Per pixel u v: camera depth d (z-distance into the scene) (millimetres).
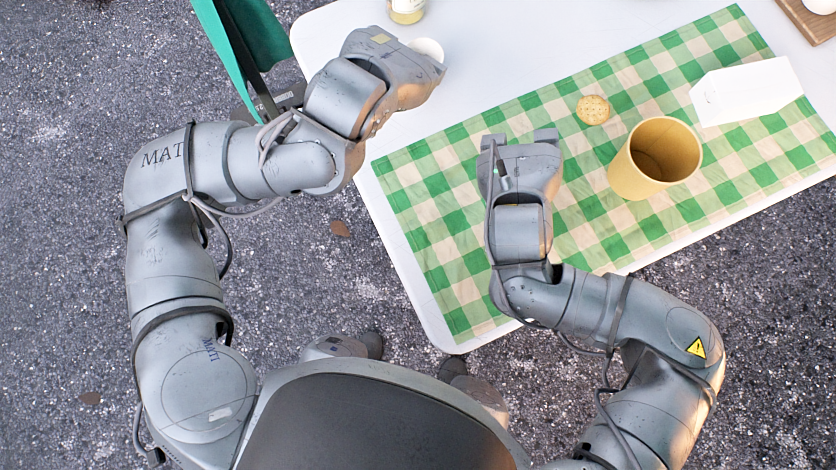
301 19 878
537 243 444
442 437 191
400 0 814
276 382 382
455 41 870
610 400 428
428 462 183
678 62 861
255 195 428
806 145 827
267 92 1337
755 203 804
